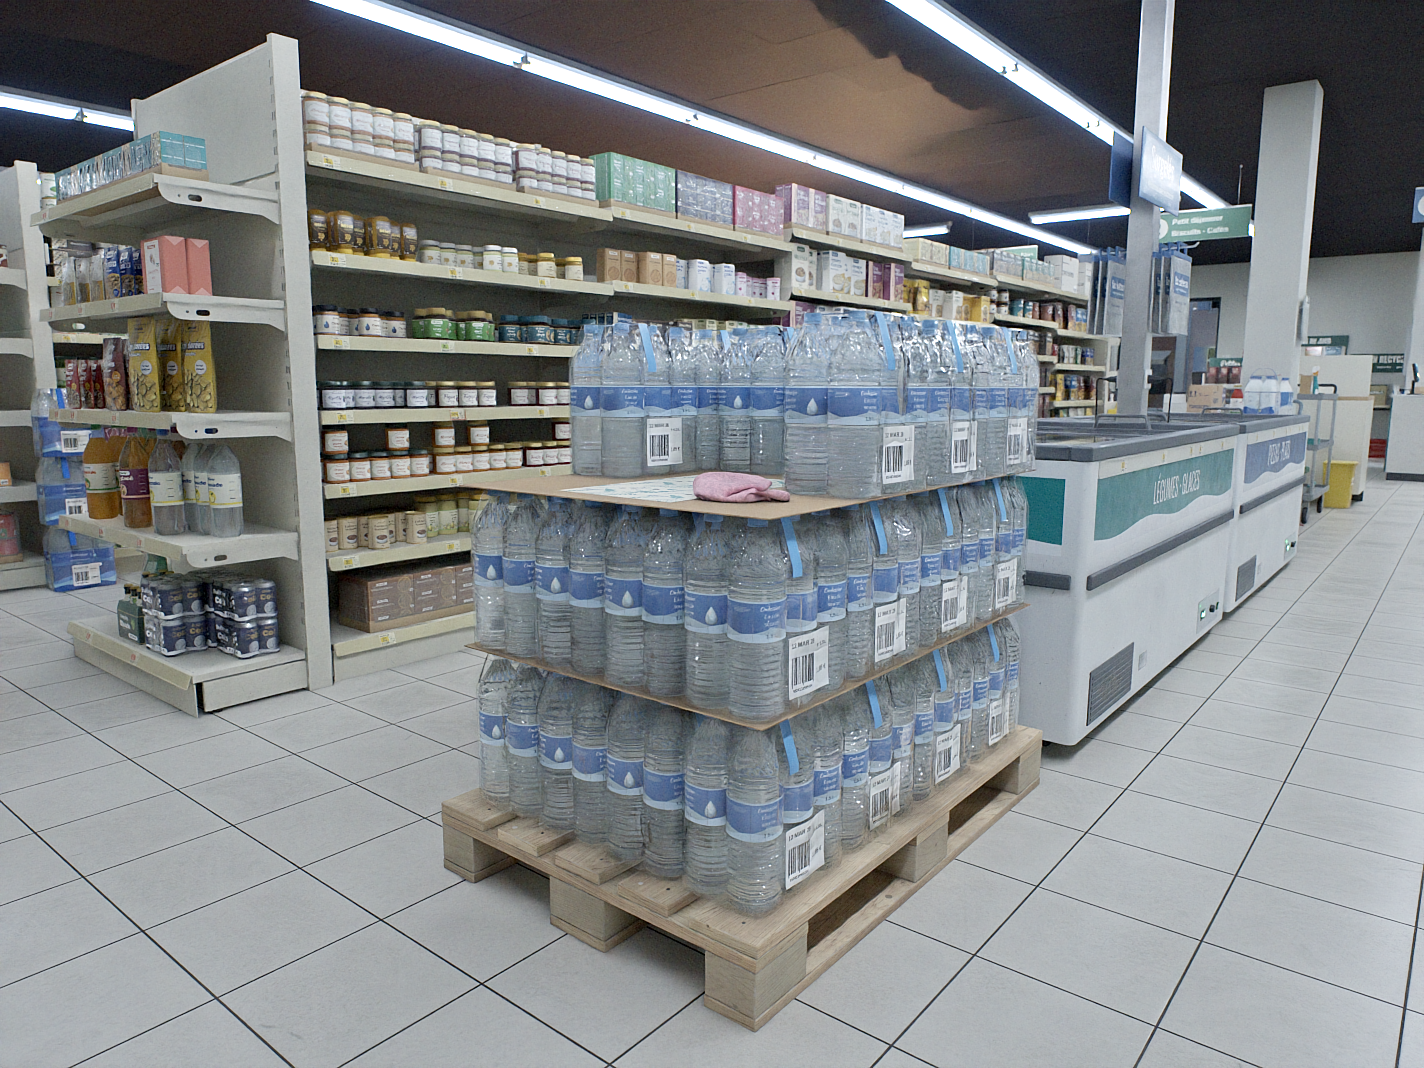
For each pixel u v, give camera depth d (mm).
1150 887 1890
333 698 3016
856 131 7401
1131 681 2864
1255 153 8013
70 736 2679
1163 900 1842
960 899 1846
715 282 4634
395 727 2763
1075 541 2415
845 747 1701
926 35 5361
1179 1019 1494
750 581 1444
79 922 1752
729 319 5267
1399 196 9756
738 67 5920
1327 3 4867
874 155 8169
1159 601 3035
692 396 2115
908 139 7632
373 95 6504
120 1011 1503
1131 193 3917
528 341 3771
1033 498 2471
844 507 1663
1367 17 5045
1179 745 2642
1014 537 2212
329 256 3014
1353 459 7995
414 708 2927
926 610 1876
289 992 1554
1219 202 9772
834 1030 1468
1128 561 2664
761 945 1450
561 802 1797
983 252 7074
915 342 1749
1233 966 1631
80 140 7699
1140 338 3958
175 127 3262
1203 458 3322
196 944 1686
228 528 2900
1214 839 2092
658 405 2034
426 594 3464
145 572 3430
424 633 3416
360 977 1595
